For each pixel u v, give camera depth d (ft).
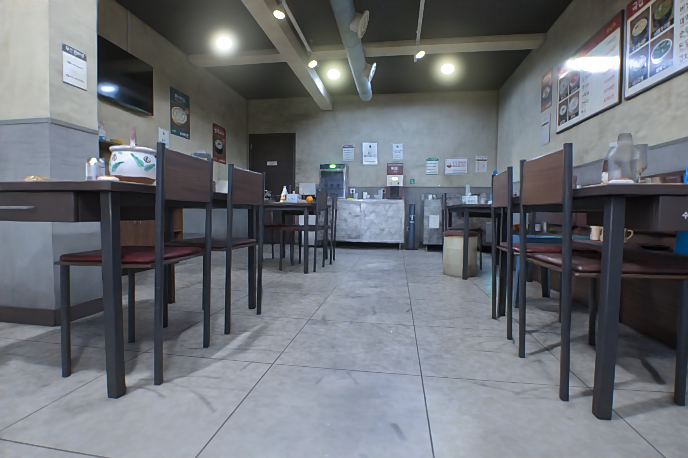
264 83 18.726
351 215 19.068
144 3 11.393
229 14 12.085
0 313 6.019
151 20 12.444
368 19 11.368
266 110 21.319
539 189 4.200
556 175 3.794
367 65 14.866
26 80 5.724
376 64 16.165
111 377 3.637
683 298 3.530
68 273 4.054
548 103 12.732
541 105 13.365
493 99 19.267
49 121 5.696
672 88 6.846
